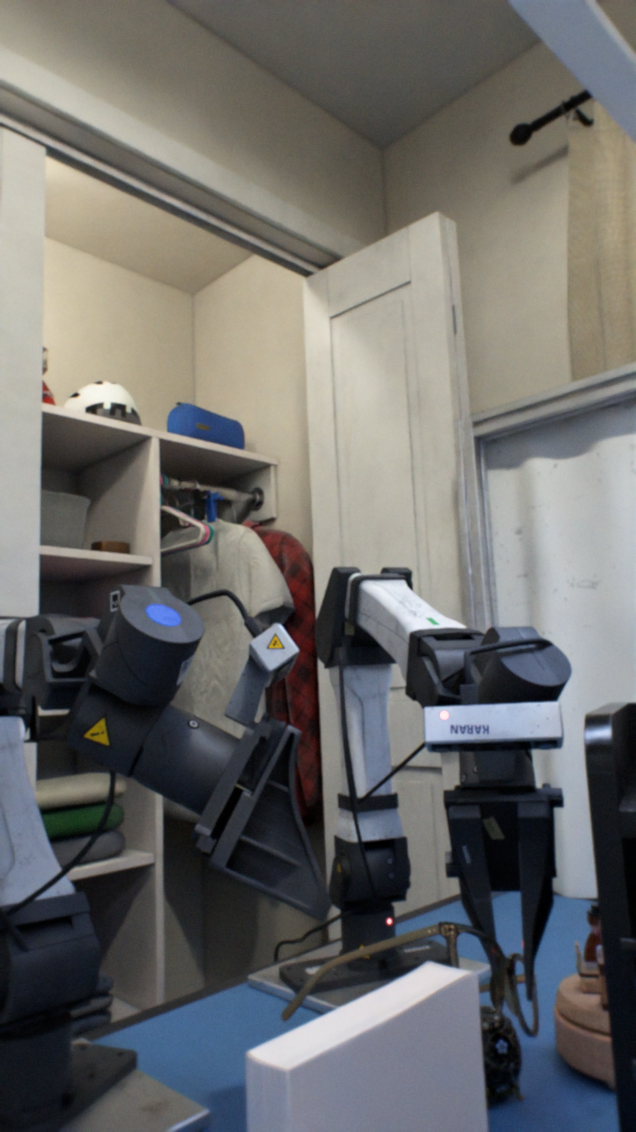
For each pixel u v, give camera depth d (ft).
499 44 5.365
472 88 5.747
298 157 5.618
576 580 4.082
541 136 5.286
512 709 1.679
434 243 5.048
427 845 4.691
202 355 7.710
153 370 7.436
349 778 2.683
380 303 5.343
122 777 5.434
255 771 1.676
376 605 2.654
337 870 2.840
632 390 3.750
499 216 5.481
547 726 1.645
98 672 1.640
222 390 7.420
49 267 6.808
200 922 6.948
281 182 5.451
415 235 5.159
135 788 5.635
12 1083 1.879
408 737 4.838
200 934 6.931
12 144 4.190
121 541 6.060
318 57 5.412
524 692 1.833
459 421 4.439
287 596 5.561
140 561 5.641
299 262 5.678
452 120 5.860
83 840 5.155
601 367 4.507
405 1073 1.101
